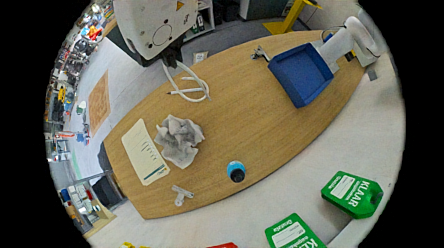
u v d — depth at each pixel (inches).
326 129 13.25
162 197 12.90
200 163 13.21
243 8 41.15
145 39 2.98
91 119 48.34
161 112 13.53
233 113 13.51
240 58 13.90
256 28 51.91
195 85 13.70
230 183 13.07
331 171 6.45
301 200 6.32
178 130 10.78
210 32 51.63
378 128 3.51
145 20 2.18
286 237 3.18
